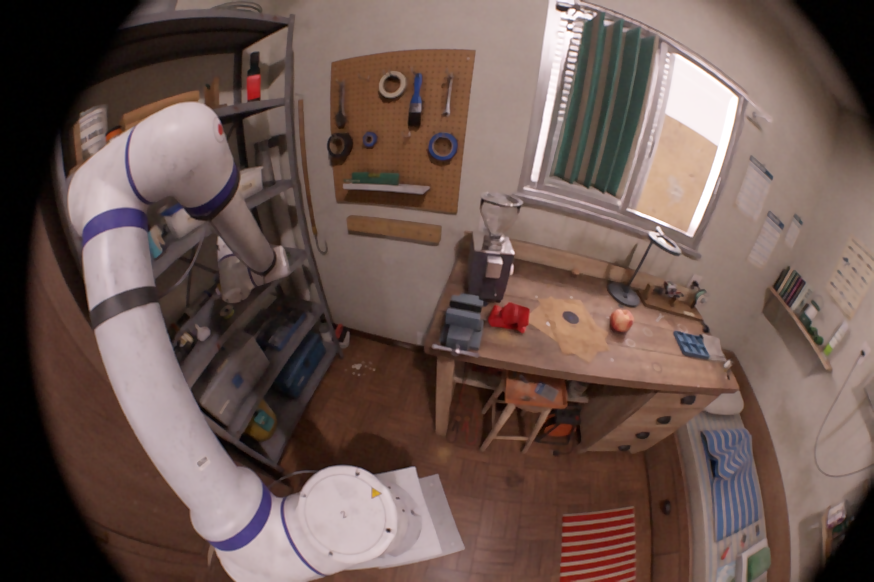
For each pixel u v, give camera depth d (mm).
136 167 73
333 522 230
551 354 741
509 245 808
